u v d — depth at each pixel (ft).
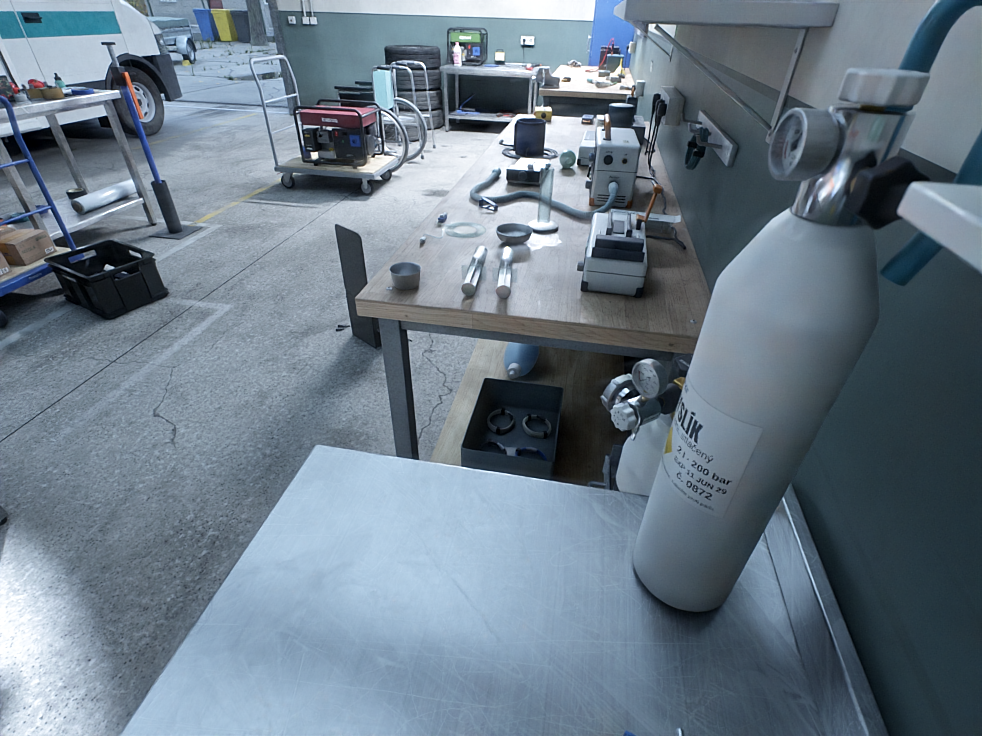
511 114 21.493
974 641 1.050
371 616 1.609
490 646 1.542
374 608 1.630
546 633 1.579
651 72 9.302
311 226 12.201
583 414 5.869
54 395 6.819
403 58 20.217
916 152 1.439
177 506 5.377
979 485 1.087
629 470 2.670
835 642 1.383
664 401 2.418
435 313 3.166
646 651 1.541
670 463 1.425
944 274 1.269
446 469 2.128
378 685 1.446
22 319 8.391
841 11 2.014
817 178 0.963
